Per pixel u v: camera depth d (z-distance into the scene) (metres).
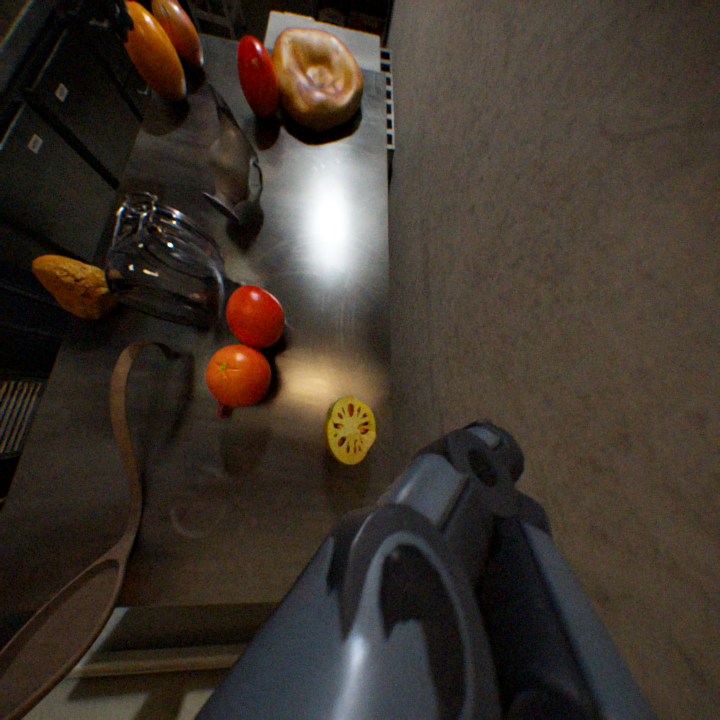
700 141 0.085
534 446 0.147
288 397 0.251
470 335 0.222
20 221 0.645
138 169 0.297
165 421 0.229
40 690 0.126
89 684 0.306
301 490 0.230
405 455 0.384
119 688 0.304
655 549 0.091
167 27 0.296
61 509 0.202
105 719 0.274
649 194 0.099
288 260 0.292
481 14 0.230
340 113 0.337
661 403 0.092
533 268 0.155
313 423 0.247
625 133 0.108
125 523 0.205
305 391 0.255
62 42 0.719
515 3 0.184
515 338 0.167
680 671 0.084
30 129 0.656
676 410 0.088
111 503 0.207
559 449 0.131
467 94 0.249
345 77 0.349
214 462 0.226
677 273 0.090
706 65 0.085
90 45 0.817
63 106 0.731
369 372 0.269
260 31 1.821
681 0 0.092
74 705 0.284
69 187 0.760
